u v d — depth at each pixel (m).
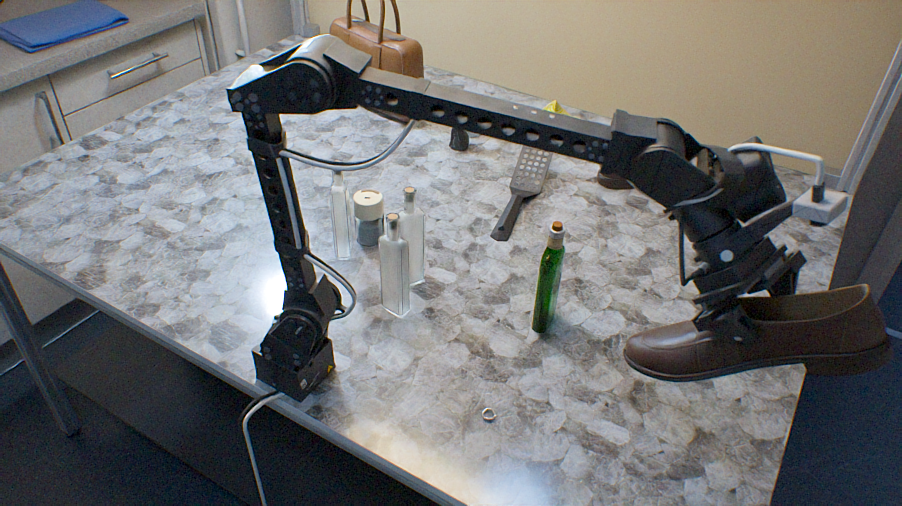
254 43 2.380
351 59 0.784
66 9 2.037
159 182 1.584
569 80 1.877
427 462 1.031
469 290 1.326
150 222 1.468
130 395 1.826
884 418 2.113
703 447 1.063
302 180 1.604
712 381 1.165
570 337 1.236
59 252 1.385
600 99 1.858
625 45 1.744
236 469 1.662
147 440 1.991
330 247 1.417
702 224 0.773
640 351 0.866
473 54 1.993
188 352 1.206
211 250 1.401
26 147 1.907
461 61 2.027
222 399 1.823
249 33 2.346
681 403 1.128
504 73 1.972
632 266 1.392
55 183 1.572
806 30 1.513
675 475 1.024
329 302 1.044
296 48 0.828
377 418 1.091
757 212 0.753
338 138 1.755
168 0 2.173
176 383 1.860
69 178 1.588
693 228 0.781
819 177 0.658
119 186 1.568
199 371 1.894
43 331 2.238
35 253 1.381
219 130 1.772
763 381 1.168
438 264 1.383
